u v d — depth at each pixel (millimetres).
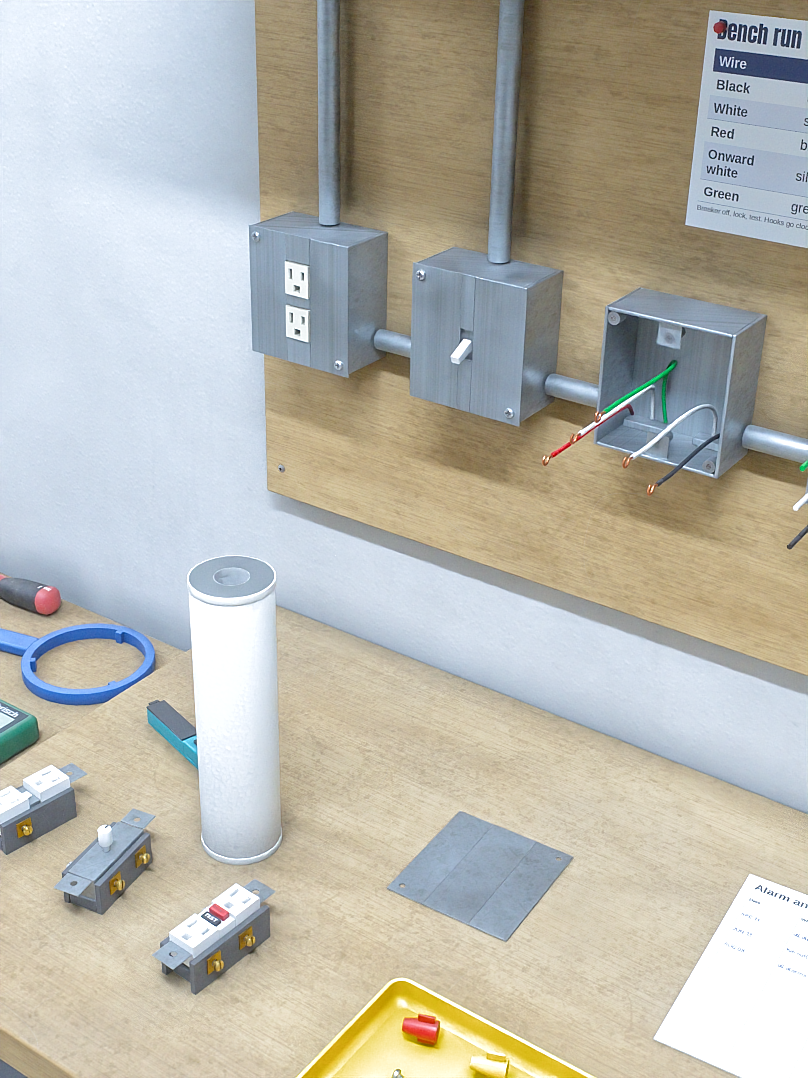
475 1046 1001
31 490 1699
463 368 1174
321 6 1165
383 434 1328
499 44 1088
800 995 1051
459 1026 1011
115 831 1149
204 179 1363
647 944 1095
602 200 1112
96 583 1694
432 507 1327
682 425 1143
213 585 1065
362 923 1108
